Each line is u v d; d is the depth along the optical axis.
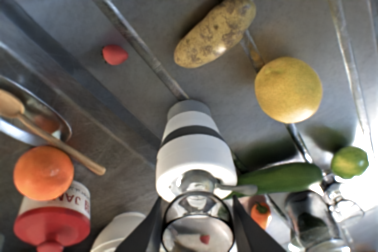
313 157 0.565
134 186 0.455
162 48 0.363
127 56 0.339
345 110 0.489
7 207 0.443
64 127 0.347
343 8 0.363
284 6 0.350
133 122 0.441
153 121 0.442
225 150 0.360
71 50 0.348
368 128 0.527
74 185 0.414
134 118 0.436
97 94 0.398
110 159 0.405
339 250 0.549
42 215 0.369
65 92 0.329
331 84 0.445
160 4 0.327
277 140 0.515
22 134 0.345
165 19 0.340
